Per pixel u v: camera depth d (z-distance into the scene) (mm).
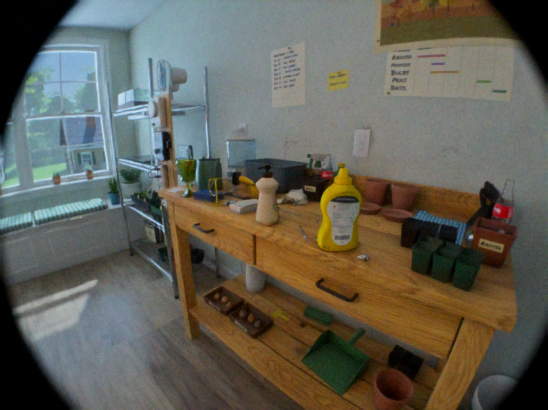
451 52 765
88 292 1719
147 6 1824
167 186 1403
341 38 1002
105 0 1582
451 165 853
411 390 772
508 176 742
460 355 454
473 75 741
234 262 1891
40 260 1831
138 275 1979
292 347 1097
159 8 1861
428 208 908
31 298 1560
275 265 759
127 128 2584
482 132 766
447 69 788
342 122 1090
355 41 969
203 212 911
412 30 823
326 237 584
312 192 986
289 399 1069
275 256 750
